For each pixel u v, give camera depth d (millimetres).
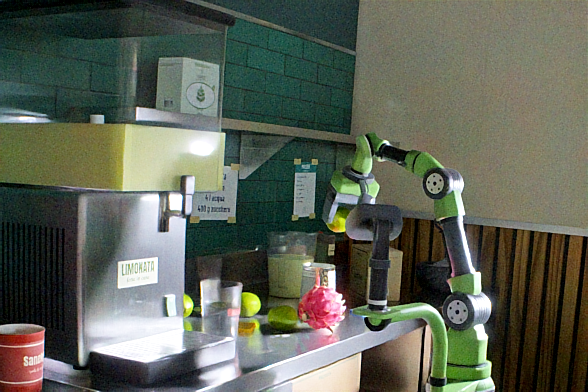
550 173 2616
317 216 2719
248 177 2311
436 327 1412
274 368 1454
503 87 2630
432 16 2681
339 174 1704
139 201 1336
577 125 2560
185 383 1282
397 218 1273
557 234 2631
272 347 1583
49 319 1276
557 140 2591
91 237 1243
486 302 1618
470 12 2631
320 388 1859
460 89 2684
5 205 1281
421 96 2738
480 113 2671
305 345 1624
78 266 1235
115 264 1304
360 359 2055
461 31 2652
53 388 1185
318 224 2733
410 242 2825
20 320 1303
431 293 2450
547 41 2553
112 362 1248
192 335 1440
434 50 2697
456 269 1599
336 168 2767
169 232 1423
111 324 1314
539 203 2644
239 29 2155
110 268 1294
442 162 2746
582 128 2556
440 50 2689
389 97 2781
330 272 1944
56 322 1269
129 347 1315
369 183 1715
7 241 1289
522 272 2693
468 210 2737
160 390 1231
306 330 1770
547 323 2687
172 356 1410
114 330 1323
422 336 2187
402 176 2807
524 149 2635
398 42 2739
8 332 1173
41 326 1181
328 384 1896
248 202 2333
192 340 1398
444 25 2671
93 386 1217
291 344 1623
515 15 2578
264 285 2354
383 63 2771
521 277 2697
